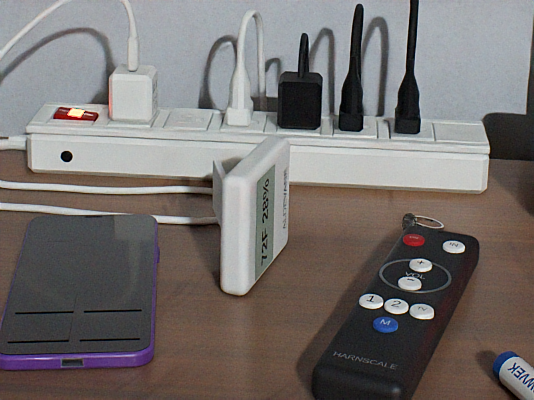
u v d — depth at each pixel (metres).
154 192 0.731
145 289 0.594
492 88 0.859
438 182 0.741
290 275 0.631
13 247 0.655
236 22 0.860
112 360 0.535
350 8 0.852
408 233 0.641
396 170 0.741
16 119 0.890
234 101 0.753
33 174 0.759
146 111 0.754
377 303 0.560
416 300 0.568
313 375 0.510
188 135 0.745
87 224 0.667
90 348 0.537
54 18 0.868
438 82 0.861
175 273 0.630
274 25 0.858
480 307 0.601
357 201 0.729
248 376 0.533
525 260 0.655
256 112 0.787
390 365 0.510
